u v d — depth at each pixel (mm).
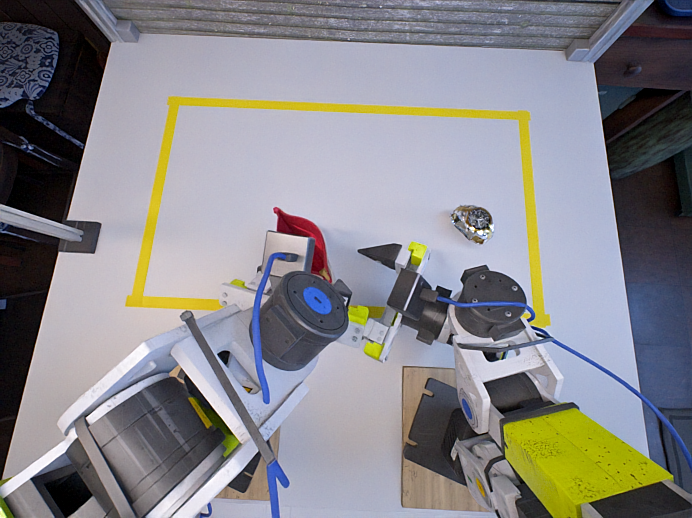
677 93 765
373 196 527
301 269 249
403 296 274
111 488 122
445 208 522
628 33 597
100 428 130
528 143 548
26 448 443
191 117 557
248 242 509
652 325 1345
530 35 563
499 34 564
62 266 499
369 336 338
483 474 302
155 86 571
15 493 122
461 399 300
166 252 505
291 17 551
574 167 539
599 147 547
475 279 272
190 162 539
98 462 125
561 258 505
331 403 457
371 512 431
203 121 556
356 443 446
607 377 466
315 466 440
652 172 1498
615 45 632
